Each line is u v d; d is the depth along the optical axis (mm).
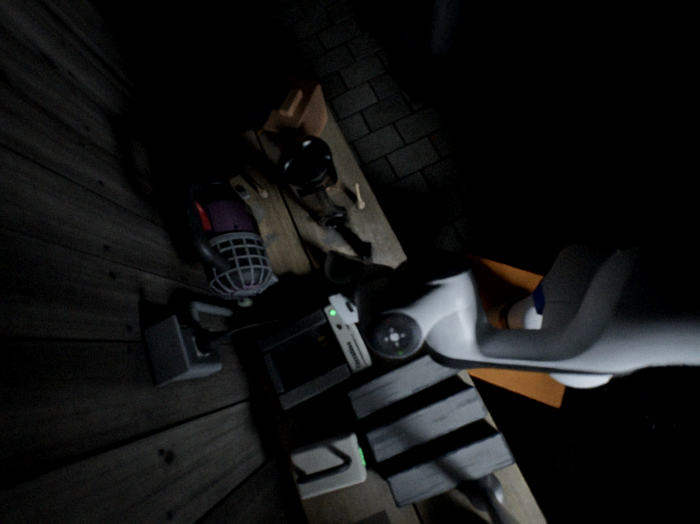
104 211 537
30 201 412
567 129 1454
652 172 1341
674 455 1100
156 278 592
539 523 597
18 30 538
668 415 1130
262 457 660
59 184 470
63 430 328
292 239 809
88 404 365
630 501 1095
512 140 1475
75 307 406
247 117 1540
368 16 1774
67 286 409
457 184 1467
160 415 456
